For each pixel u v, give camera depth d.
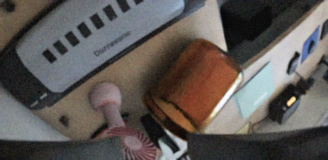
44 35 0.230
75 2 0.230
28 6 0.247
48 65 0.250
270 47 0.737
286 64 0.882
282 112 0.964
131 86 0.437
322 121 0.997
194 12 0.396
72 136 0.444
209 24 0.432
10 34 0.253
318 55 1.127
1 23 0.233
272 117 1.113
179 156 0.871
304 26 0.776
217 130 0.915
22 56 0.227
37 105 0.277
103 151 0.078
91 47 0.267
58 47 0.243
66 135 0.433
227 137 0.065
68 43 0.248
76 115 0.413
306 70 1.124
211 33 0.450
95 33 0.258
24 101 0.258
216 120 0.846
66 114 0.399
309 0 1.783
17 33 0.250
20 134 0.275
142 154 0.278
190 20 0.404
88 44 0.262
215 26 0.443
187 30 0.415
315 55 1.084
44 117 0.376
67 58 0.259
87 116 0.429
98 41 0.267
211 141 0.074
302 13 1.706
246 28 1.271
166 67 0.450
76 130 0.439
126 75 0.413
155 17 0.284
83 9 0.235
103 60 0.301
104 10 0.245
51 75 0.261
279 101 1.023
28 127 0.312
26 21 0.258
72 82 0.299
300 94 0.963
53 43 0.237
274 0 1.672
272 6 1.707
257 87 0.836
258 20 1.456
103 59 0.297
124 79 0.417
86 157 0.063
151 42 0.393
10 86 0.233
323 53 1.187
